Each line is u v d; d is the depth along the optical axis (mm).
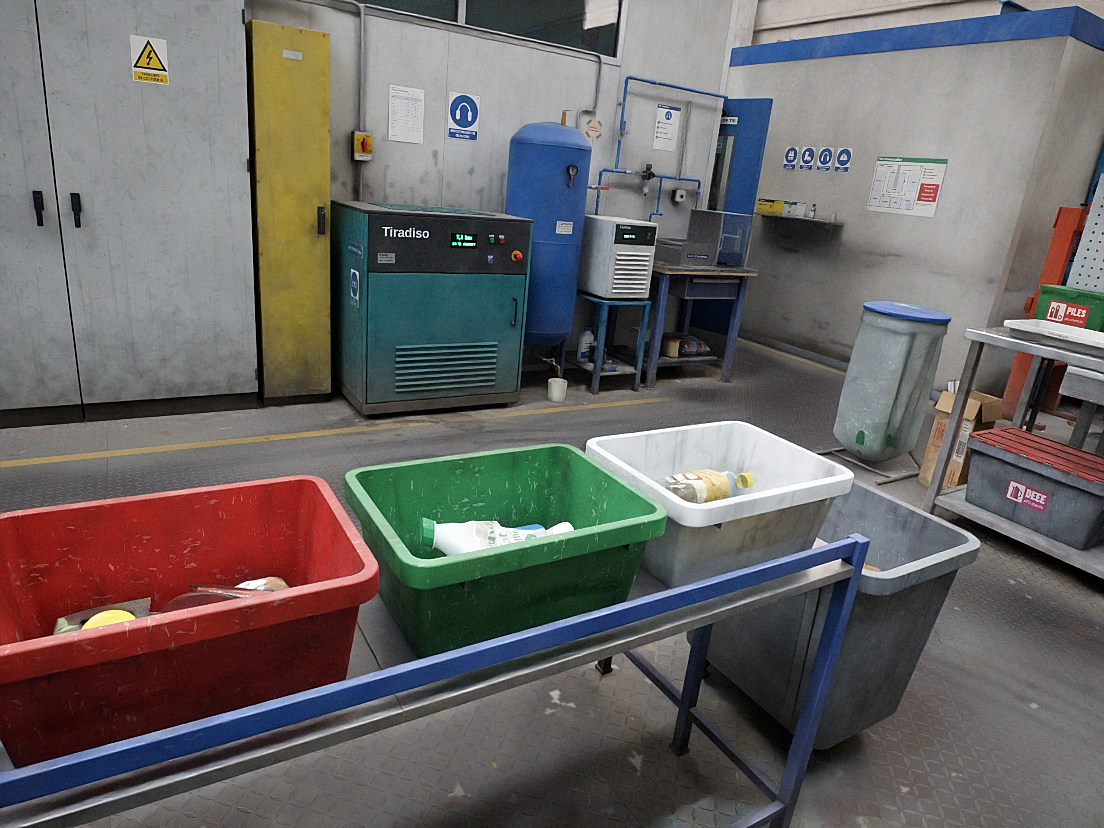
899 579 1440
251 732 728
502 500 1169
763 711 1911
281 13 3535
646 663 1834
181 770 704
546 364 5093
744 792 1640
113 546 877
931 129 5169
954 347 5179
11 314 3042
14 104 2815
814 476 1277
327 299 3759
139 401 3455
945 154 5099
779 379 5519
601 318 4465
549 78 4392
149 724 719
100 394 3326
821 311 6155
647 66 4721
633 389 4801
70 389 3254
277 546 987
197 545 930
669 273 4574
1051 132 4604
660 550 1118
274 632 748
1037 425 4859
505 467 1158
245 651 739
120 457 3030
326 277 3719
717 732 1620
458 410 4062
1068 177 4904
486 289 3848
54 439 3138
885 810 1625
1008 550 3002
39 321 3104
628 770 1672
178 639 675
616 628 1008
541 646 910
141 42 2966
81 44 2864
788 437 4175
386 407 3770
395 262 3535
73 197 2985
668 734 1797
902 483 3639
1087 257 3111
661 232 5242
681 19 4737
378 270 3504
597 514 1127
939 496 3171
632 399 4609
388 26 3815
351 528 867
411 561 808
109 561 878
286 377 3782
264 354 3683
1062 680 2159
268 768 1574
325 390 3918
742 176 5280
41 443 3084
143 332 3336
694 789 1636
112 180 3075
